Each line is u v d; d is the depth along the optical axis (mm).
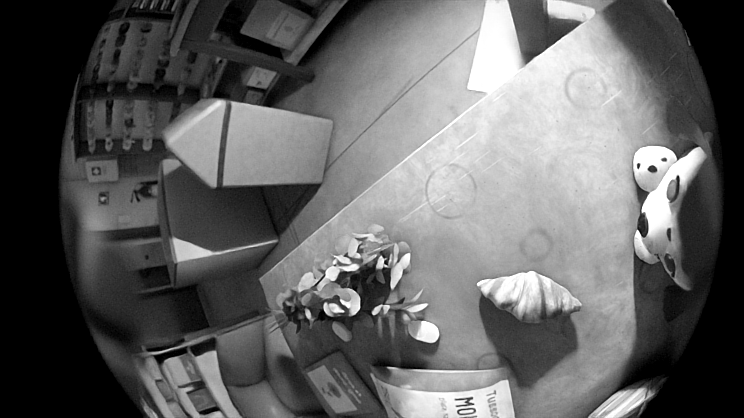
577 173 244
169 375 1084
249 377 1059
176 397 924
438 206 347
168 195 1233
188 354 1193
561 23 677
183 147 726
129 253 1608
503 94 287
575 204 247
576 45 226
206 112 766
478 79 888
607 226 224
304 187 1518
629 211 208
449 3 929
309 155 1261
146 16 653
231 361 972
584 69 225
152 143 1521
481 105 304
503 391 274
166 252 1342
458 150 326
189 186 1388
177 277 1257
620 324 205
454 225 335
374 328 426
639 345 179
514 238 290
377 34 1154
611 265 220
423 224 361
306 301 326
